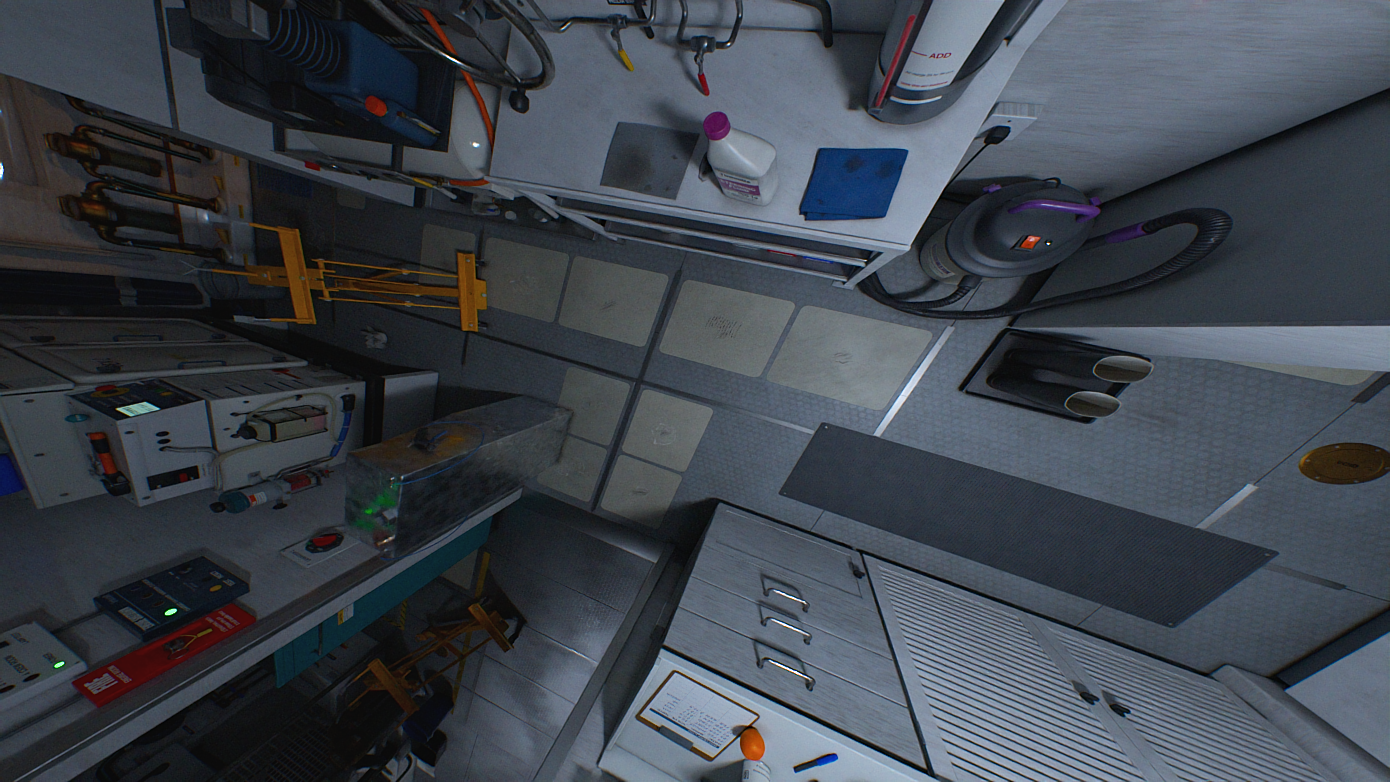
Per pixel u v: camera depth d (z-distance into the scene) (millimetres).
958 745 797
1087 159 800
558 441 1769
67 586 1042
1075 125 707
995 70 556
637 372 1597
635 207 788
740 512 1532
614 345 1596
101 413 1062
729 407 1506
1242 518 1097
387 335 2016
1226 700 1111
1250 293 560
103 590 1053
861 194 645
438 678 2886
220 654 948
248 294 2045
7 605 968
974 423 1248
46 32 820
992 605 1301
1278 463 1039
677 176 735
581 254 1528
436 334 1902
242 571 1199
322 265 1395
